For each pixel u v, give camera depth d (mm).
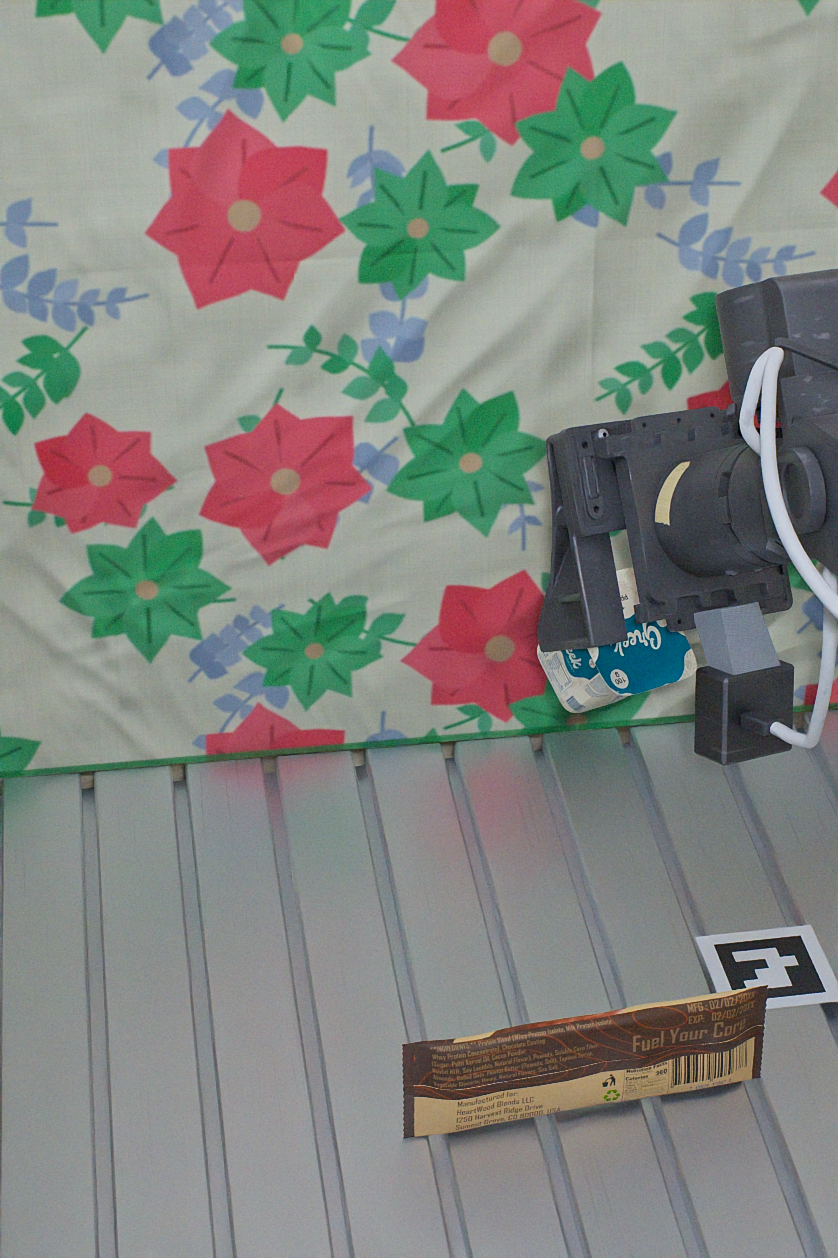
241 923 1418
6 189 1347
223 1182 1261
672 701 1577
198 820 1501
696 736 1180
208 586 1490
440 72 1346
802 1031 1336
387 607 1514
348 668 1532
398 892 1440
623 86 1364
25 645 1494
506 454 1471
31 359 1400
